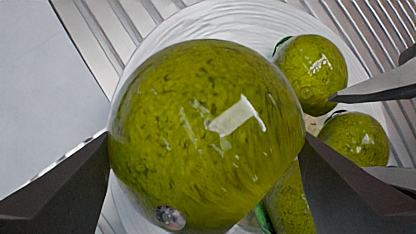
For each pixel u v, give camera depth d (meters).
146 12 0.345
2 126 0.275
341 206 0.090
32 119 0.286
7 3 0.299
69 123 0.297
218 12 0.321
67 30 0.315
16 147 0.276
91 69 0.314
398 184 0.130
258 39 0.337
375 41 0.450
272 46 0.341
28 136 0.281
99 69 0.317
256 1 0.335
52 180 0.089
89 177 0.104
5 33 0.293
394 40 0.468
